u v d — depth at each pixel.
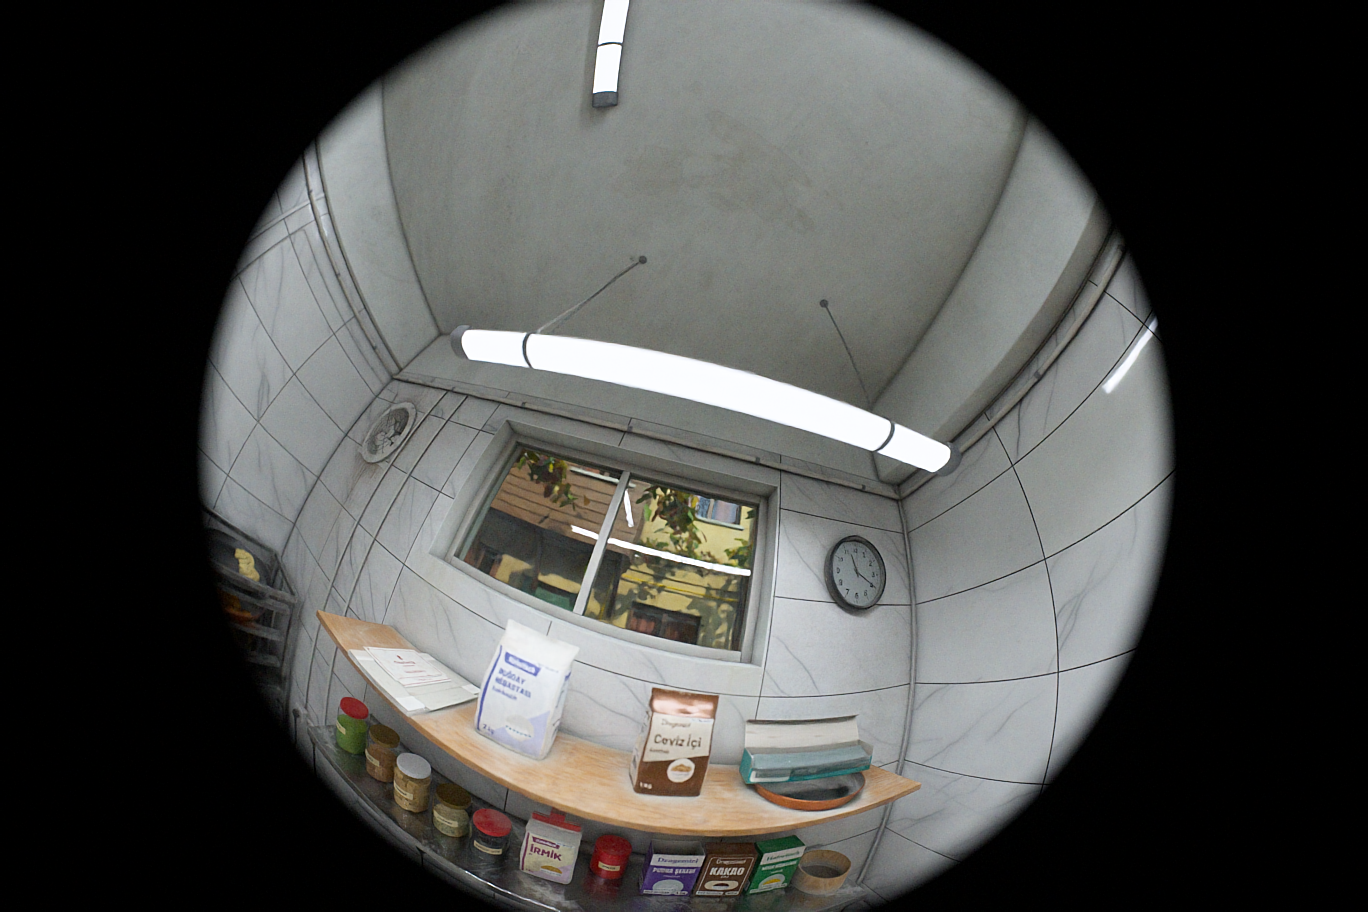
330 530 0.487
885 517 0.902
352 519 0.555
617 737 0.435
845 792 0.224
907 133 0.248
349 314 0.570
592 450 0.989
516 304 1.078
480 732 0.258
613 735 0.437
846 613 0.681
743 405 0.449
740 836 0.250
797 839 0.189
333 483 0.592
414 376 1.030
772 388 0.421
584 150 0.506
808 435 1.093
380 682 0.185
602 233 0.781
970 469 0.606
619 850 0.175
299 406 0.410
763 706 0.516
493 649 0.504
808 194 0.549
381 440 0.757
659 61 0.231
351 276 0.481
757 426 1.079
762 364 1.148
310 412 0.484
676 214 0.699
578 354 0.430
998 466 0.488
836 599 0.691
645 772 0.280
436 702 0.257
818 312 0.884
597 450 0.981
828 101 0.266
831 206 0.557
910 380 0.874
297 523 0.407
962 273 0.523
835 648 0.616
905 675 0.543
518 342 0.429
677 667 0.569
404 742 0.218
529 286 0.992
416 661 0.344
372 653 0.236
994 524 0.464
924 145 0.252
